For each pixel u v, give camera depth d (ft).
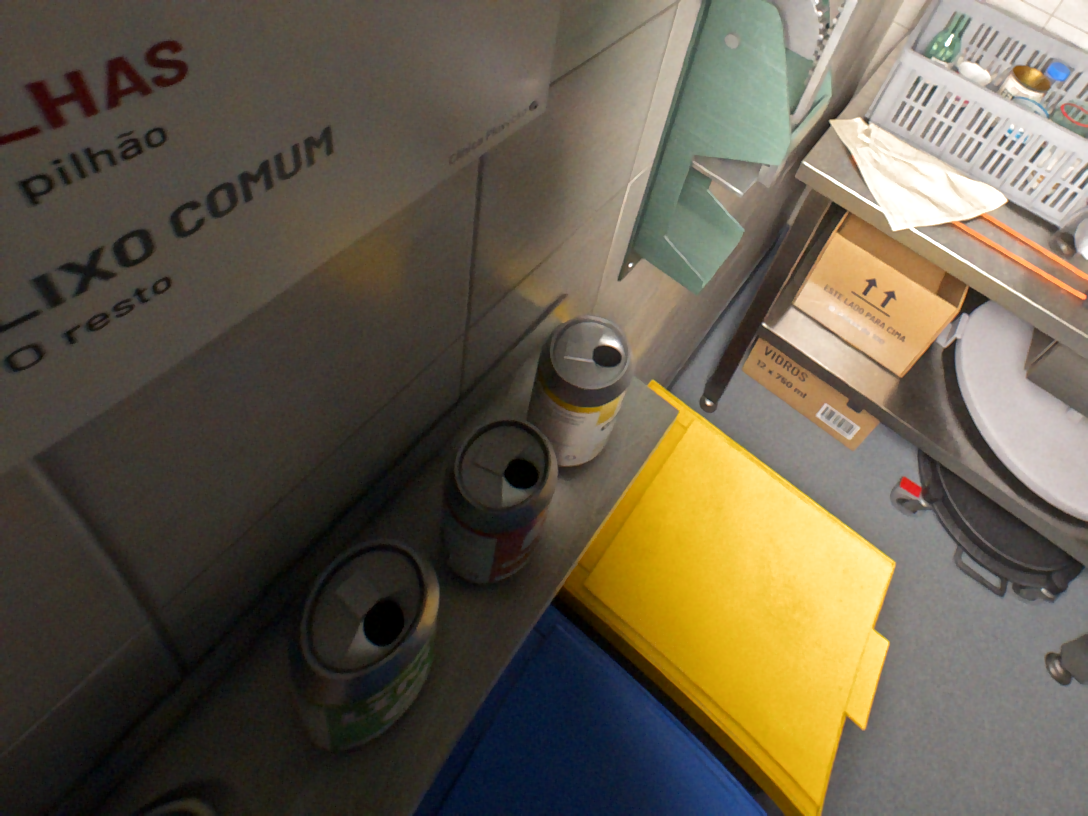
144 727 1.283
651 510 3.253
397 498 1.663
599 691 2.756
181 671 1.308
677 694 2.889
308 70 0.768
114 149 0.633
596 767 2.620
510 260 1.543
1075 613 5.429
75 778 1.240
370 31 0.814
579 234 1.841
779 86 1.722
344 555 1.242
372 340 1.218
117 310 0.730
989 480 4.515
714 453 3.508
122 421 0.836
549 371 1.587
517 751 2.598
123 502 0.919
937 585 5.297
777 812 4.244
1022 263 3.764
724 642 2.966
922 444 4.661
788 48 1.798
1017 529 5.350
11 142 0.571
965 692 4.880
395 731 1.406
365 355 1.225
